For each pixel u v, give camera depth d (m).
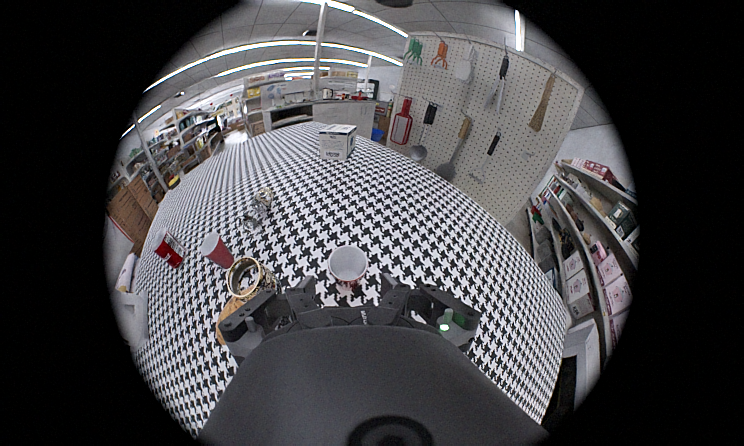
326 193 0.339
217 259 0.159
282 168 0.400
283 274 0.209
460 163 0.627
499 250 0.303
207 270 0.174
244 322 0.050
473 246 0.297
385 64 4.023
